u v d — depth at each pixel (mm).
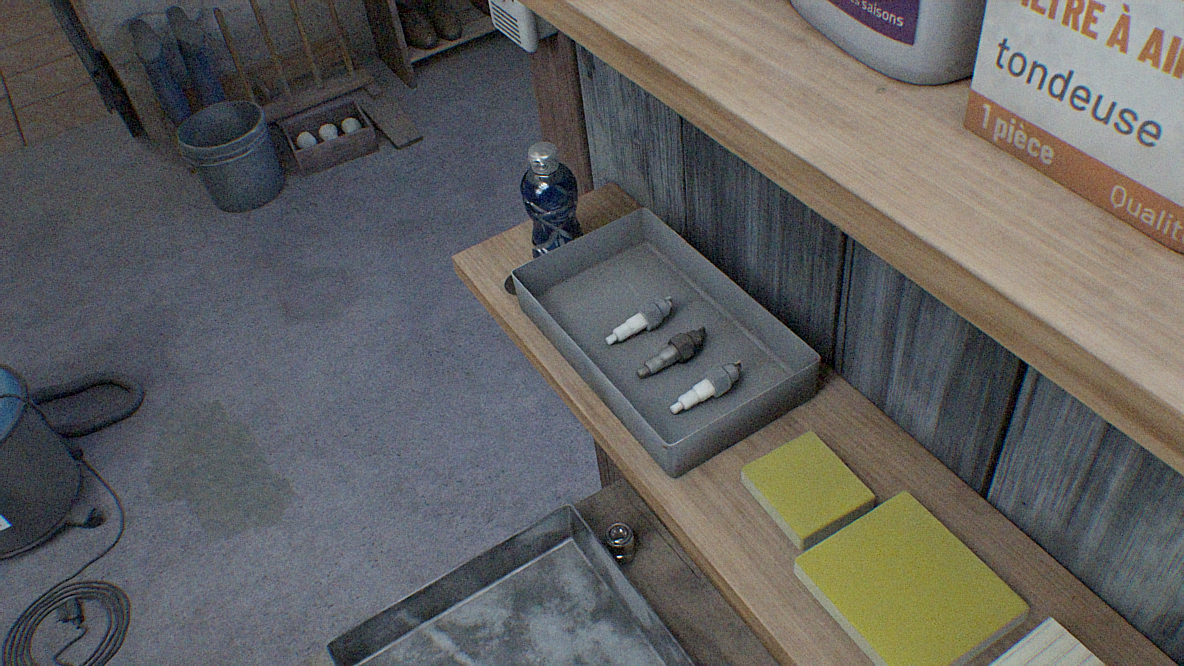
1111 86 269
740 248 750
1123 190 282
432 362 2631
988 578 560
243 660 2061
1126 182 280
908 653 534
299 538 2269
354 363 2661
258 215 3205
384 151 3391
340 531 2270
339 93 3647
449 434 2444
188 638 2113
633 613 1089
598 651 1074
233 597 2174
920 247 295
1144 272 272
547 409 2467
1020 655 512
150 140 3625
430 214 3102
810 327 713
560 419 2438
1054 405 528
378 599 2131
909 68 343
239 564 2235
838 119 340
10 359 2833
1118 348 253
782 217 678
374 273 2926
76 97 3934
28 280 3094
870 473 641
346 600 2138
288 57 3662
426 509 2288
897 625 547
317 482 2381
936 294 299
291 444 2478
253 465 2440
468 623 1116
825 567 577
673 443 627
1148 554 516
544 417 2449
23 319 2957
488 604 1130
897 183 312
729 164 708
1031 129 302
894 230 303
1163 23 248
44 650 2130
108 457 2516
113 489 2437
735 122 354
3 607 2221
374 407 2537
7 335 2912
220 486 2401
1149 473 489
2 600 2235
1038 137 301
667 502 643
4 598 2239
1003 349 541
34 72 4138
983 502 616
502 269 829
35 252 3199
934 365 603
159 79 3282
